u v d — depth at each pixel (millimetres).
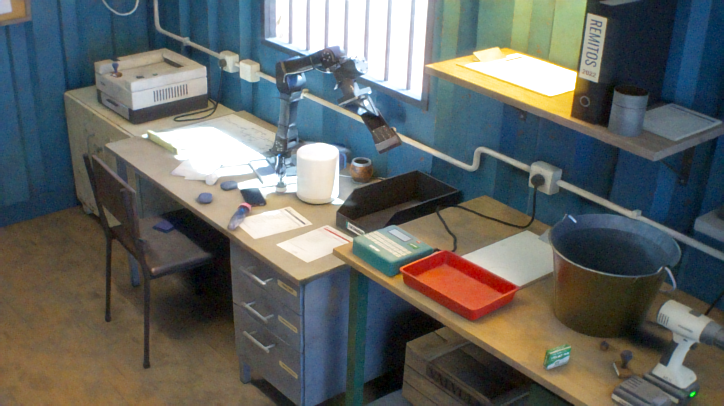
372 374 3167
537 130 2701
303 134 3634
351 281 2631
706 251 2276
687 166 2265
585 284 2115
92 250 4204
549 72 2425
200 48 4011
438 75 2428
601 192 2582
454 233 2678
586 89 2074
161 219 3557
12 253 4155
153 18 4340
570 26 2426
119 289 3907
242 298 3082
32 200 4429
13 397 3210
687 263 2370
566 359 2098
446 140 3028
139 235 3128
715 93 2176
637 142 2007
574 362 2113
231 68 3825
